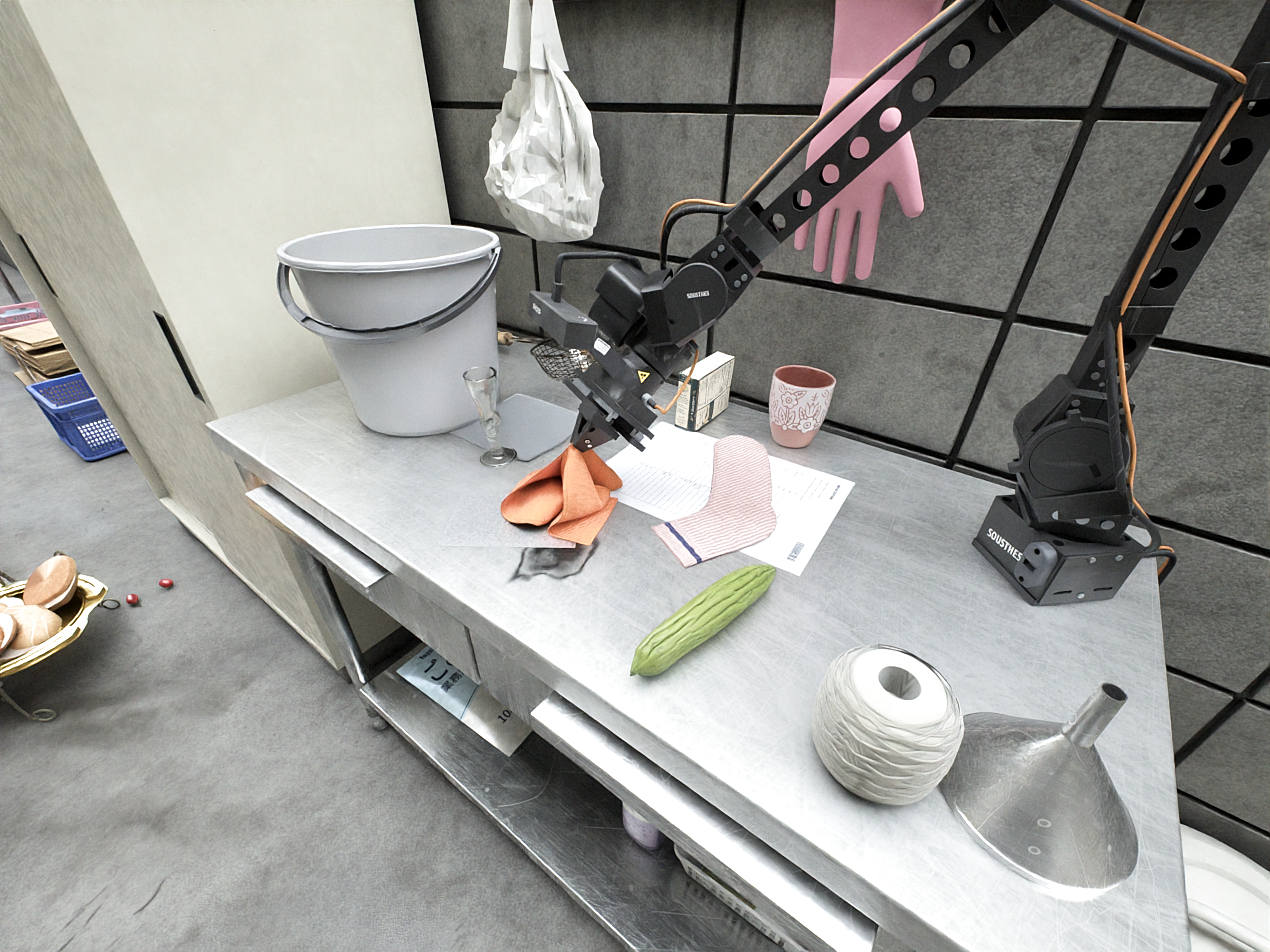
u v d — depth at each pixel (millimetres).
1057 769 339
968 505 672
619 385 569
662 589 544
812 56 646
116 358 1184
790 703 440
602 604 526
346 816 1107
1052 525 518
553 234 887
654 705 437
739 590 497
